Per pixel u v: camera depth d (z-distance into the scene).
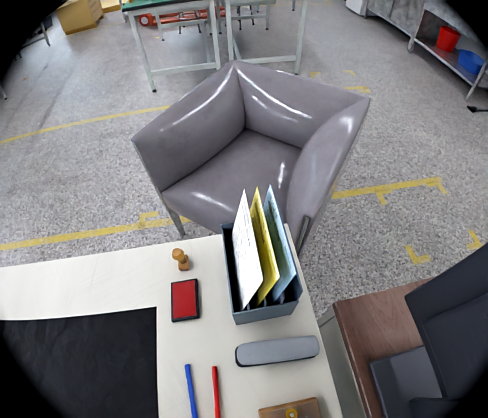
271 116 1.098
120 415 0.373
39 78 2.739
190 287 0.495
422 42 2.688
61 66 2.876
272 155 1.096
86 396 0.386
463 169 1.729
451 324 0.283
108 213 1.532
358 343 0.450
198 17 3.434
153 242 1.414
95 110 2.202
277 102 1.068
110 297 0.494
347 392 0.495
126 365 0.421
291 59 2.322
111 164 1.781
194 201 1.025
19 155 1.888
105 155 1.839
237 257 0.446
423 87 2.406
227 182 1.019
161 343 0.446
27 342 0.430
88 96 2.360
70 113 2.199
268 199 0.401
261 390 0.402
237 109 1.116
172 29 3.369
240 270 0.424
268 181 1.017
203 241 0.567
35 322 0.456
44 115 2.214
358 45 2.979
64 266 0.531
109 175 1.718
